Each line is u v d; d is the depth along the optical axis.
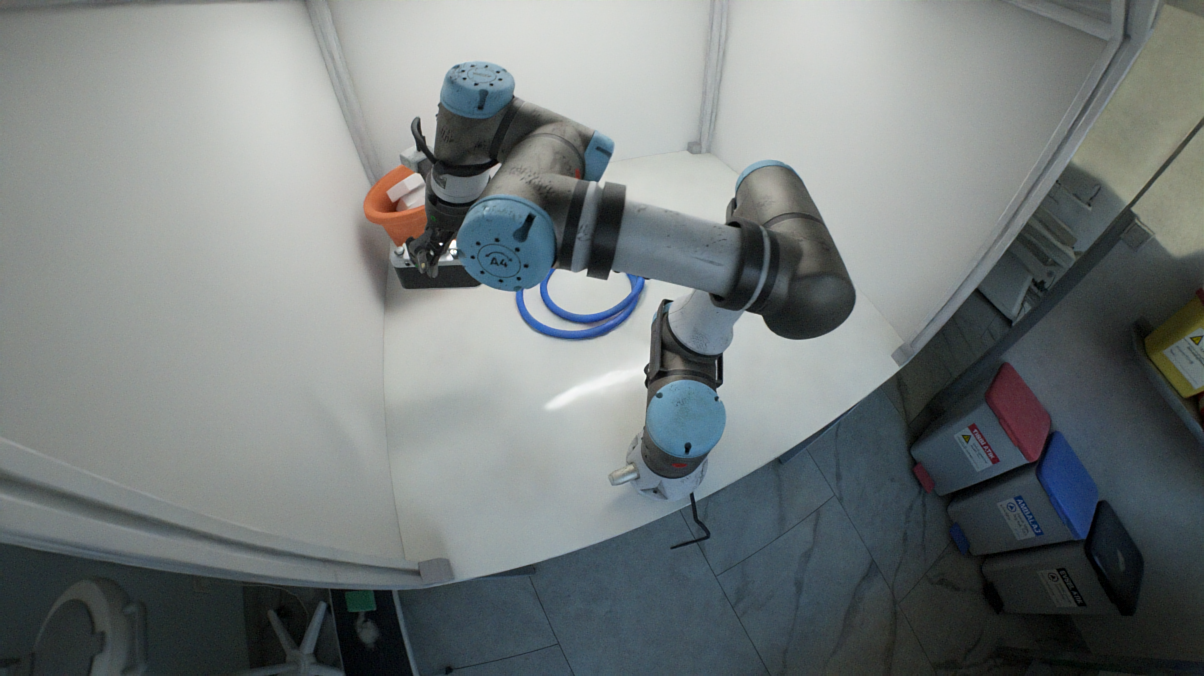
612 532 0.478
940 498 1.054
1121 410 0.420
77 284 0.075
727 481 0.520
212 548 0.121
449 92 0.225
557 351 0.682
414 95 0.726
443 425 0.585
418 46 0.633
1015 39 0.217
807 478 1.223
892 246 0.636
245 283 0.276
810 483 1.208
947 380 1.428
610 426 0.588
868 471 1.201
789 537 1.084
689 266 0.224
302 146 0.442
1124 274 0.388
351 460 0.415
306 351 0.387
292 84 0.393
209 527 0.123
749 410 0.596
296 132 0.419
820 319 0.224
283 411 0.299
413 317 0.741
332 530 0.301
